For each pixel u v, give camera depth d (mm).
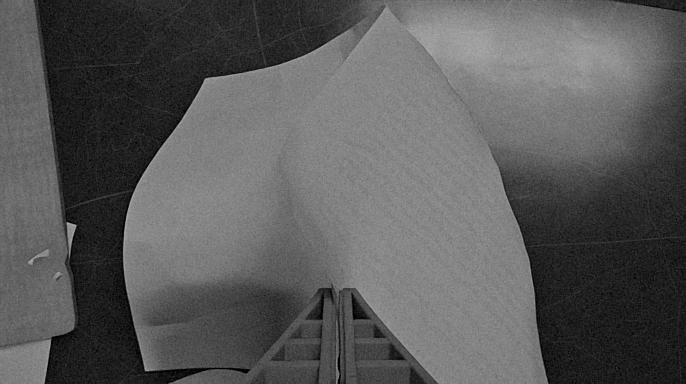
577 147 301
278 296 245
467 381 201
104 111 308
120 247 297
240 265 230
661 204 296
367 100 206
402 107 210
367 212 197
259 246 225
